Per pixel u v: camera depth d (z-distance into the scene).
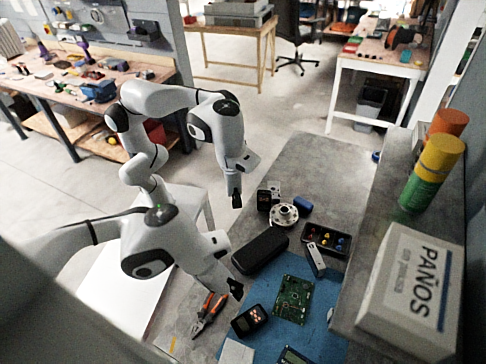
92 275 1.298
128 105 0.932
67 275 2.071
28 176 2.901
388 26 2.820
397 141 0.845
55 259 0.555
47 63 2.674
